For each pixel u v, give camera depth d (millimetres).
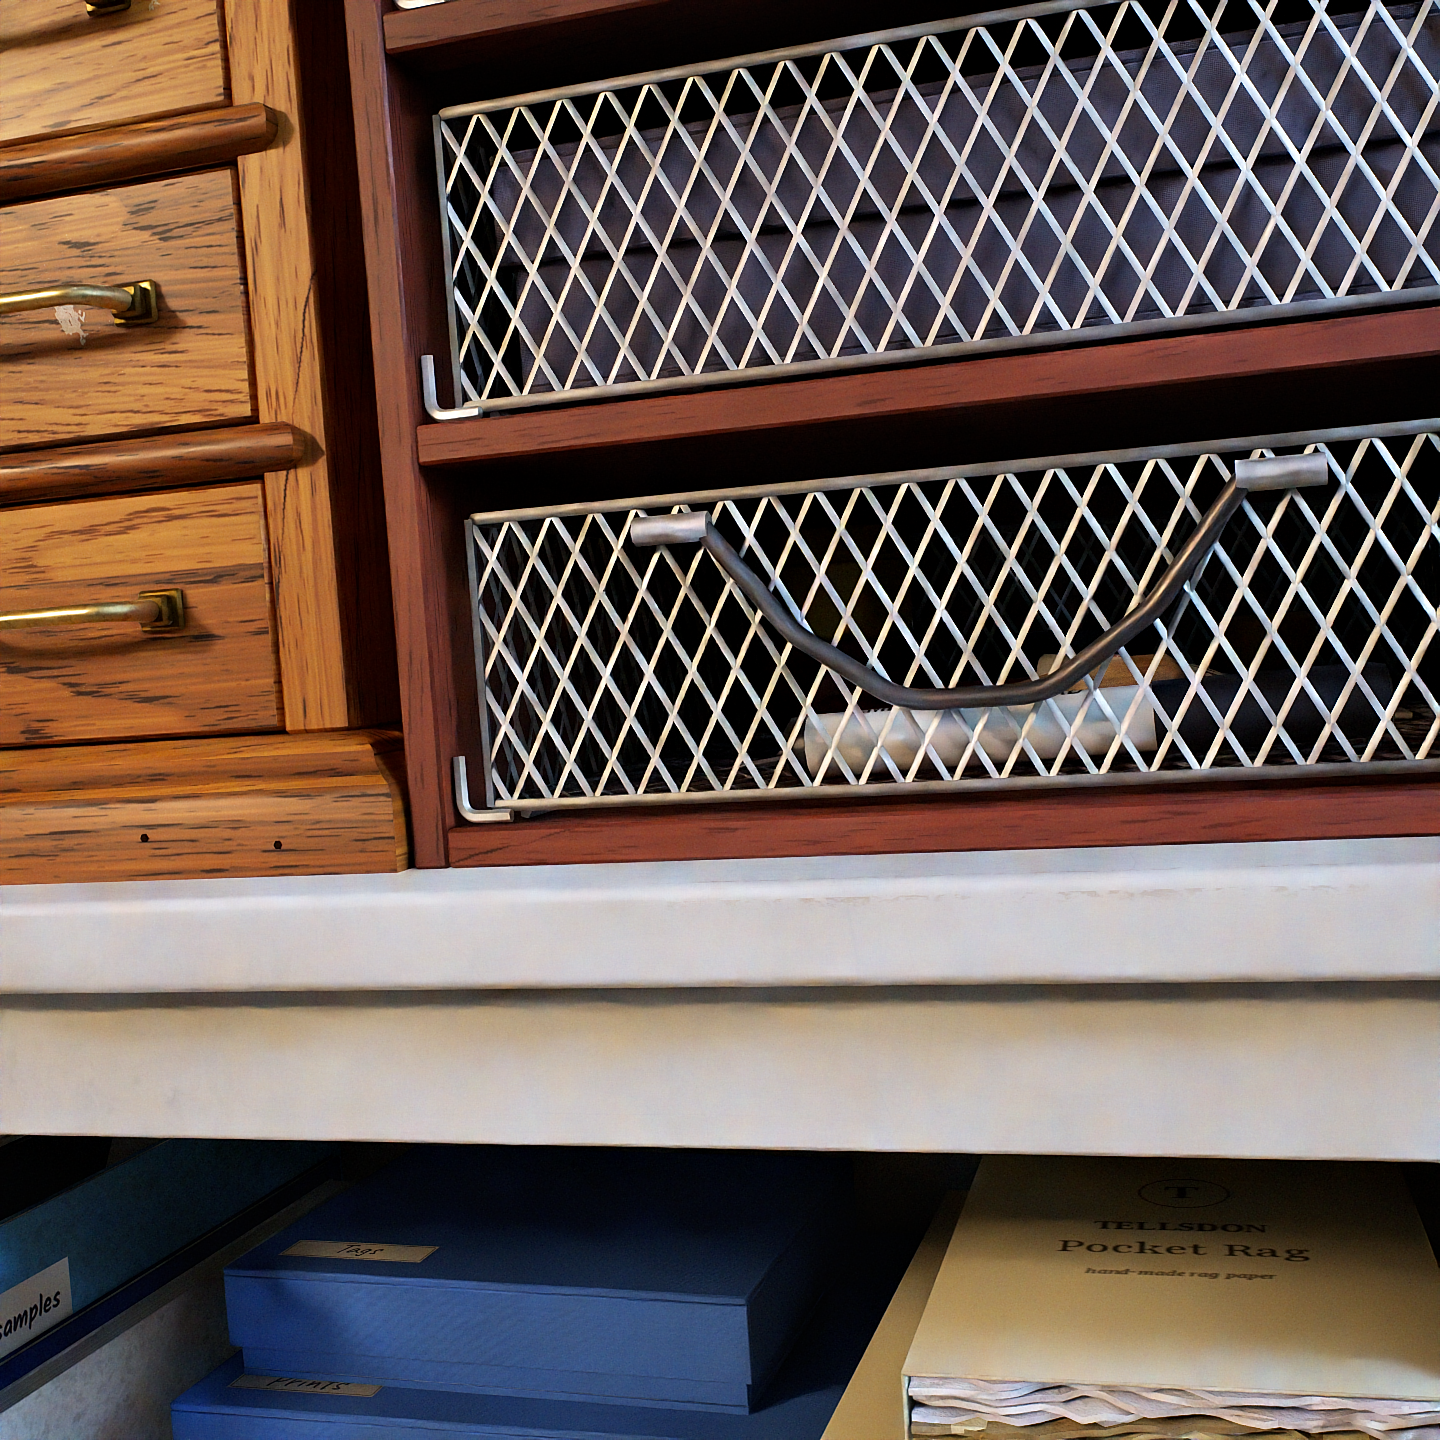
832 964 344
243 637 440
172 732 448
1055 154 366
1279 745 415
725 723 396
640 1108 375
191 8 432
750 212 394
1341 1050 332
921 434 415
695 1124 372
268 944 382
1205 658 364
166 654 447
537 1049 382
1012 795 393
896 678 595
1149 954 326
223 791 422
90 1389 613
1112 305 375
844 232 380
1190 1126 341
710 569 630
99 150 435
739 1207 656
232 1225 726
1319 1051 333
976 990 352
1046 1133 350
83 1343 626
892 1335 530
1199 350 351
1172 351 353
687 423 384
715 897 350
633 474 462
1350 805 348
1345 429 352
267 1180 762
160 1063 411
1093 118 363
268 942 381
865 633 593
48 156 439
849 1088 361
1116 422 419
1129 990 343
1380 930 313
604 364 410
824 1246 660
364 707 438
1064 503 636
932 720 382
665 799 400
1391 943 313
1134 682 401
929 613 653
